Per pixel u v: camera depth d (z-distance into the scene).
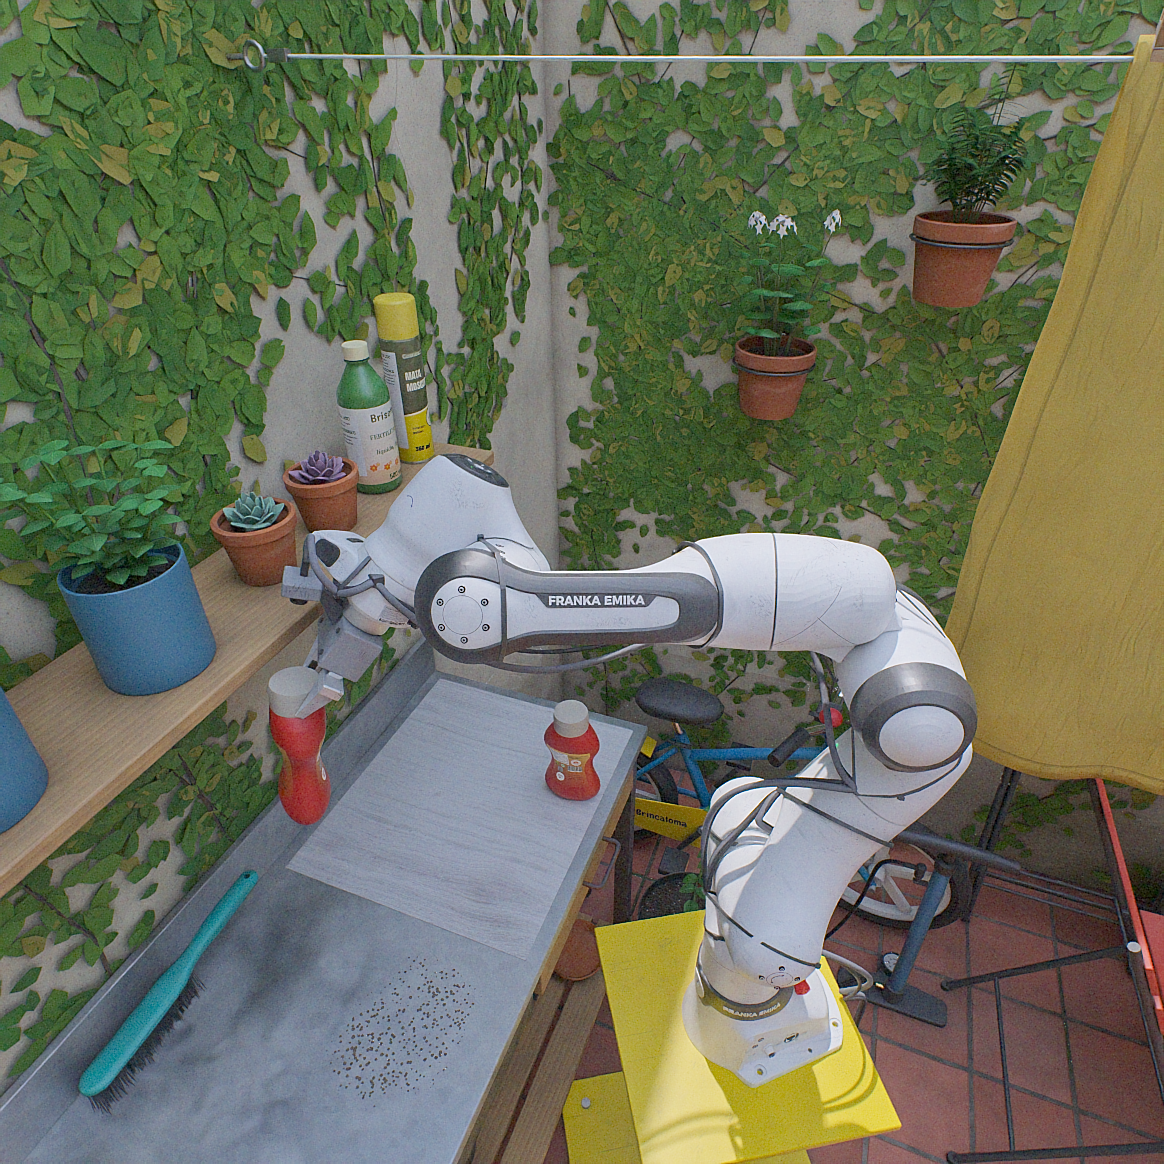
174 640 0.708
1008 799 1.771
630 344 1.696
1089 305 0.633
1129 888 1.143
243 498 0.841
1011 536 0.767
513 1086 1.460
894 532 1.699
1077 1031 1.713
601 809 1.224
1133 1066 1.652
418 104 1.139
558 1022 1.557
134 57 0.722
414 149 1.151
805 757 1.723
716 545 0.688
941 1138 1.546
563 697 2.387
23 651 0.741
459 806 1.231
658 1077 1.032
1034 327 1.394
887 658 0.678
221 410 0.901
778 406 1.496
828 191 1.401
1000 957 1.857
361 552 0.741
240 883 1.038
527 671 0.771
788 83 1.343
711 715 1.740
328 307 1.045
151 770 0.912
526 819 1.208
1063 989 1.791
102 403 0.759
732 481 1.785
